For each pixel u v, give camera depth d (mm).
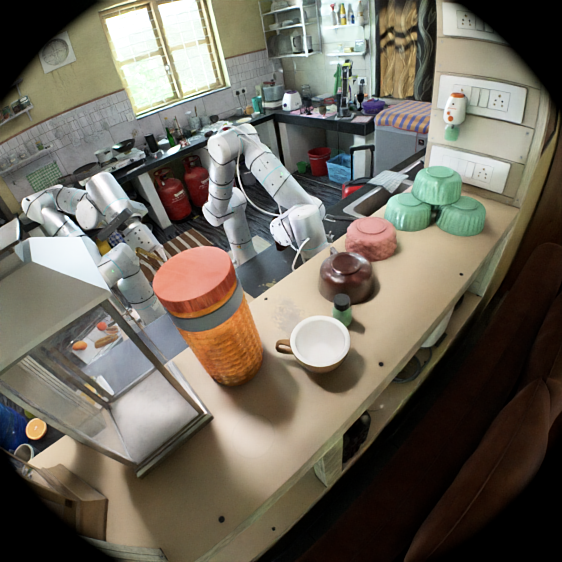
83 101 2595
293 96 3277
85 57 2403
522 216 1139
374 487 687
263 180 1016
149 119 3094
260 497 349
